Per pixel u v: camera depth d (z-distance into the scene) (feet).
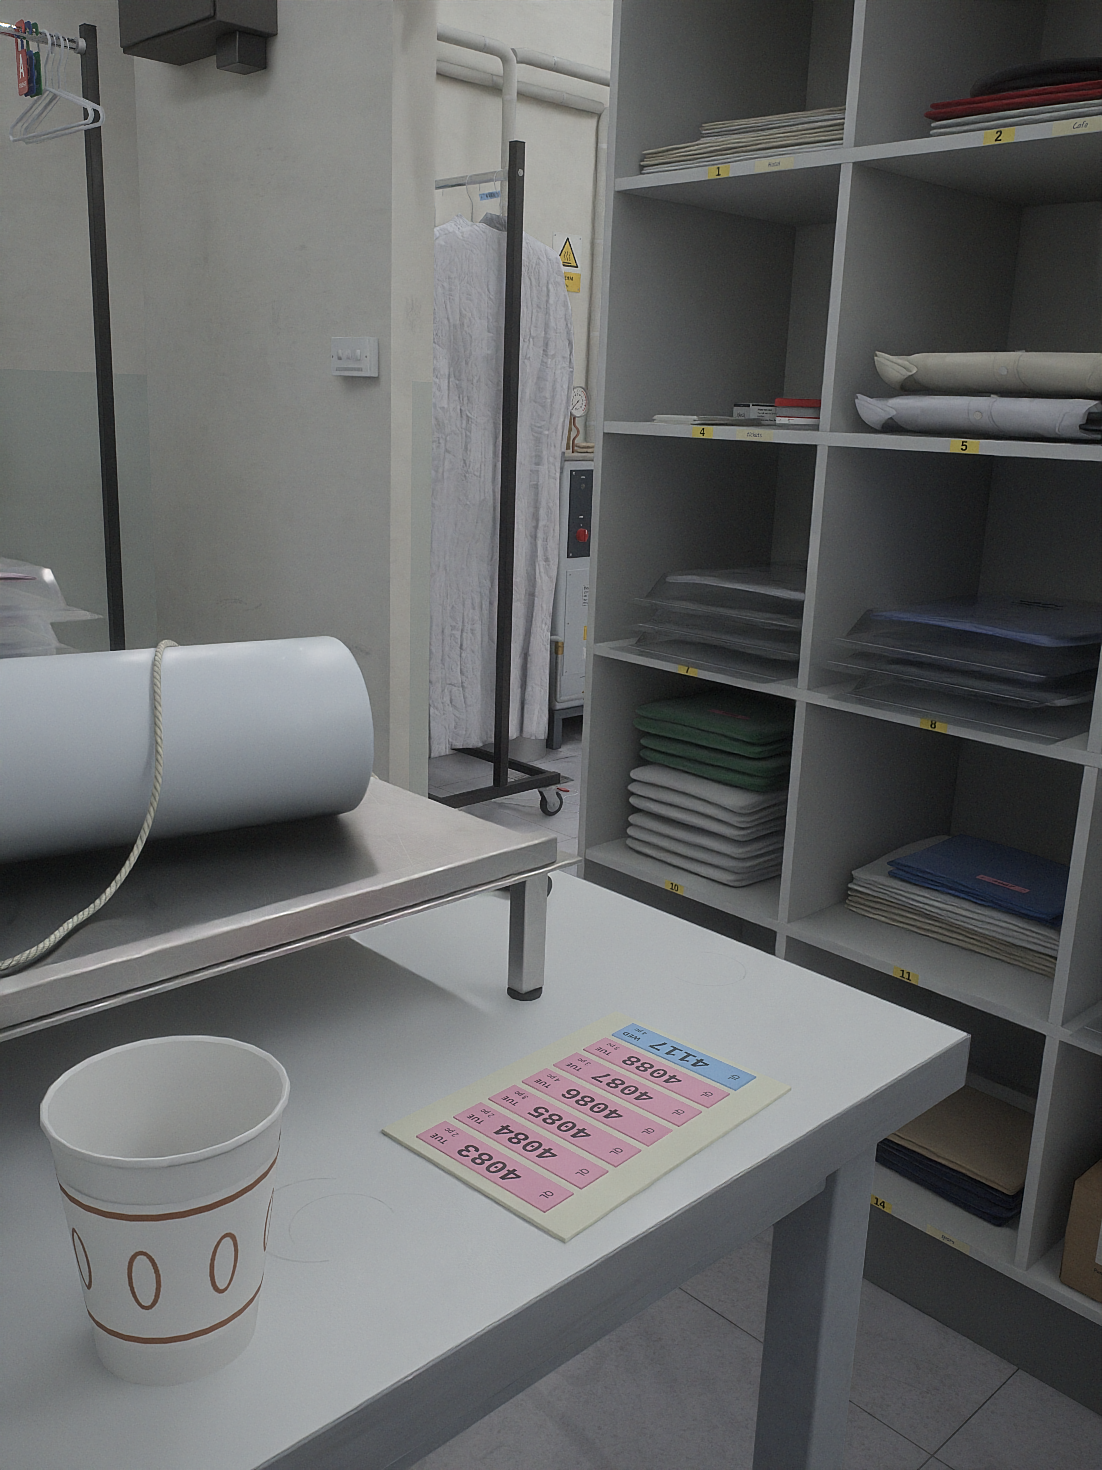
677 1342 5.446
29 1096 1.777
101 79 11.432
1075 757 4.712
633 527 6.446
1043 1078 4.994
